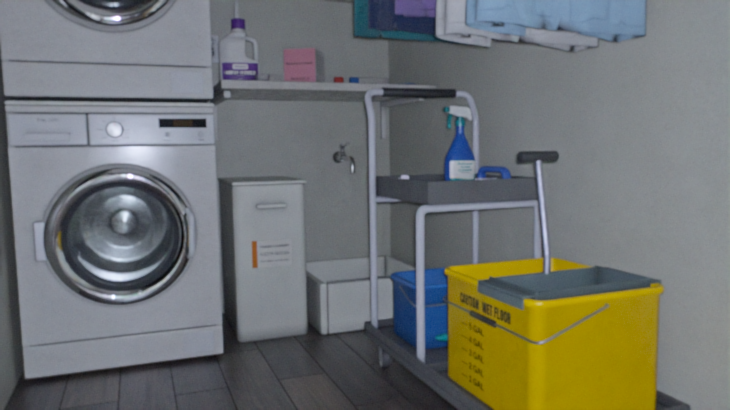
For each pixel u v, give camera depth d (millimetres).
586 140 1629
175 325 2028
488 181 1646
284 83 2182
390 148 2877
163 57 1942
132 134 1926
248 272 2241
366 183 2863
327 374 1928
